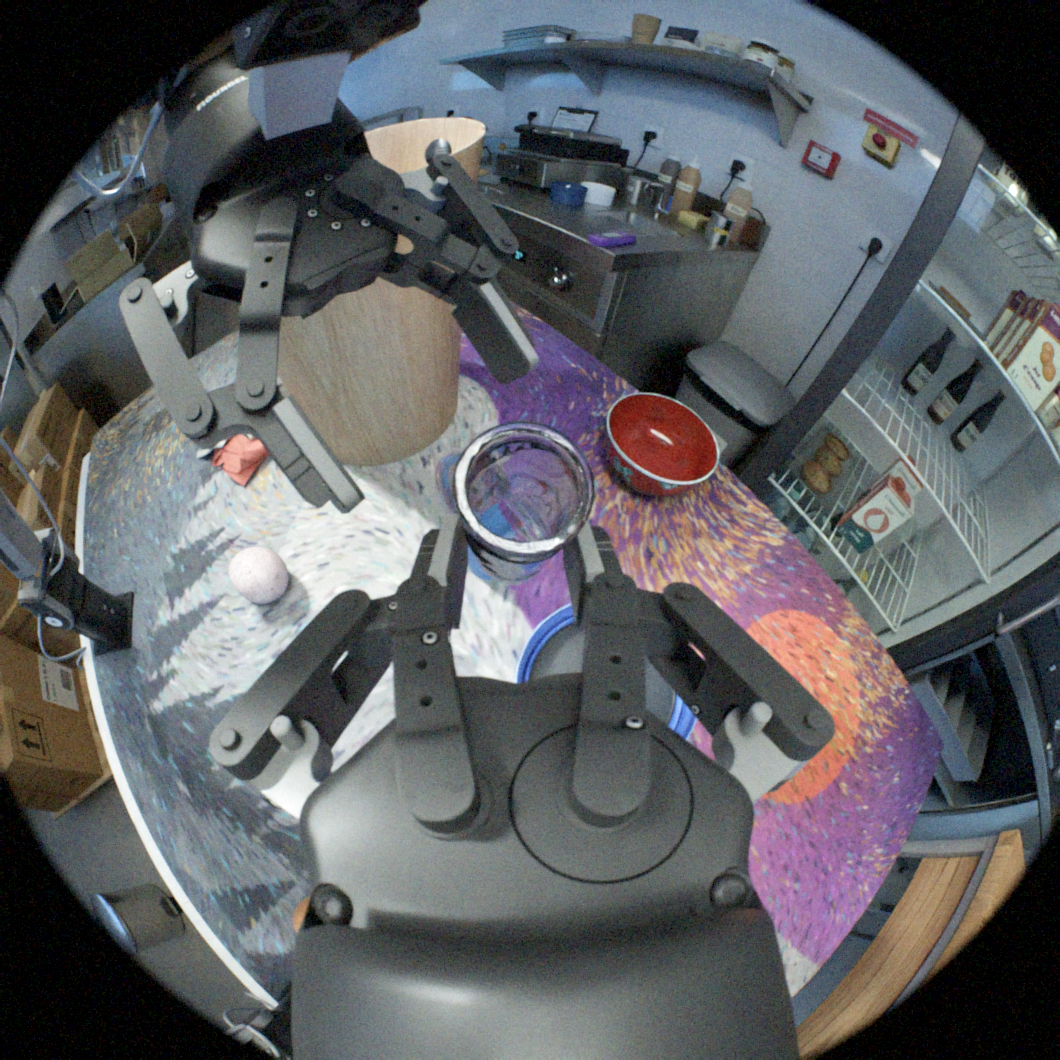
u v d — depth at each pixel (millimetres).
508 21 597
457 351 414
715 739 75
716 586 432
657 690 362
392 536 411
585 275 694
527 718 69
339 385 326
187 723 265
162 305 57
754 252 843
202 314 1877
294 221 72
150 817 188
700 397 1033
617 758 54
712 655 83
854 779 318
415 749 54
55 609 159
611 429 479
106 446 407
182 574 343
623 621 91
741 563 452
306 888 213
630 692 67
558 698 73
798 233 730
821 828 287
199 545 365
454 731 58
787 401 963
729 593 429
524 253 778
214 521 384
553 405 540
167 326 60
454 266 115
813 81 301
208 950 341
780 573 453
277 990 116
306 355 287
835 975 439
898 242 499
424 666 74
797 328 934
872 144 329
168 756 238
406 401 384
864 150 375
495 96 1029
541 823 51
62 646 560
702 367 965
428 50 910
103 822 435
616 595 99
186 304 67
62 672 510
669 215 871
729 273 865
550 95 891
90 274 482
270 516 401
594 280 685
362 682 94
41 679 381
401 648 75
